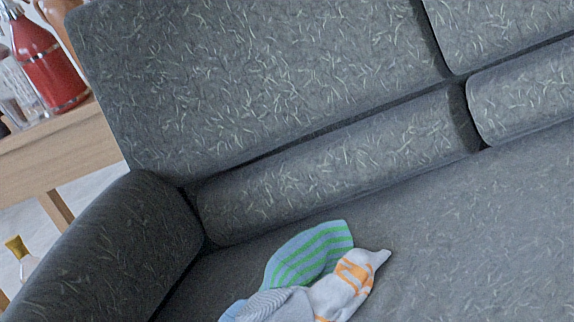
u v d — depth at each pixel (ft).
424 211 5.257
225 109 5.564
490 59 5.386
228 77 5.521
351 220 5.595
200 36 5.484
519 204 4.845
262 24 5.410
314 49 5.398
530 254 4.349
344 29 5.340
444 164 5.664
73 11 5.714
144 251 5.346
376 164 5.530
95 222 5.246
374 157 5.522
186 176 5.794
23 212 14.936
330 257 5.208
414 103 5.605
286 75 5.465
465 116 5.587
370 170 5.545
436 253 4.763
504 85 5.335
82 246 5.063
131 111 5.685
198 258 6.287
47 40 6.826
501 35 5.228
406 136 5.475
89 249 5.054
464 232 4.847
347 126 5.787
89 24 5.632
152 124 5.668
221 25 5.452
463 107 5.601
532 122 5.358
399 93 5.520
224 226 5.822
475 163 5.532
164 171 5.763
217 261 5.947
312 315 4.585
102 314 4.902
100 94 5.728
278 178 5.674
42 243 12.968
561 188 4.797
